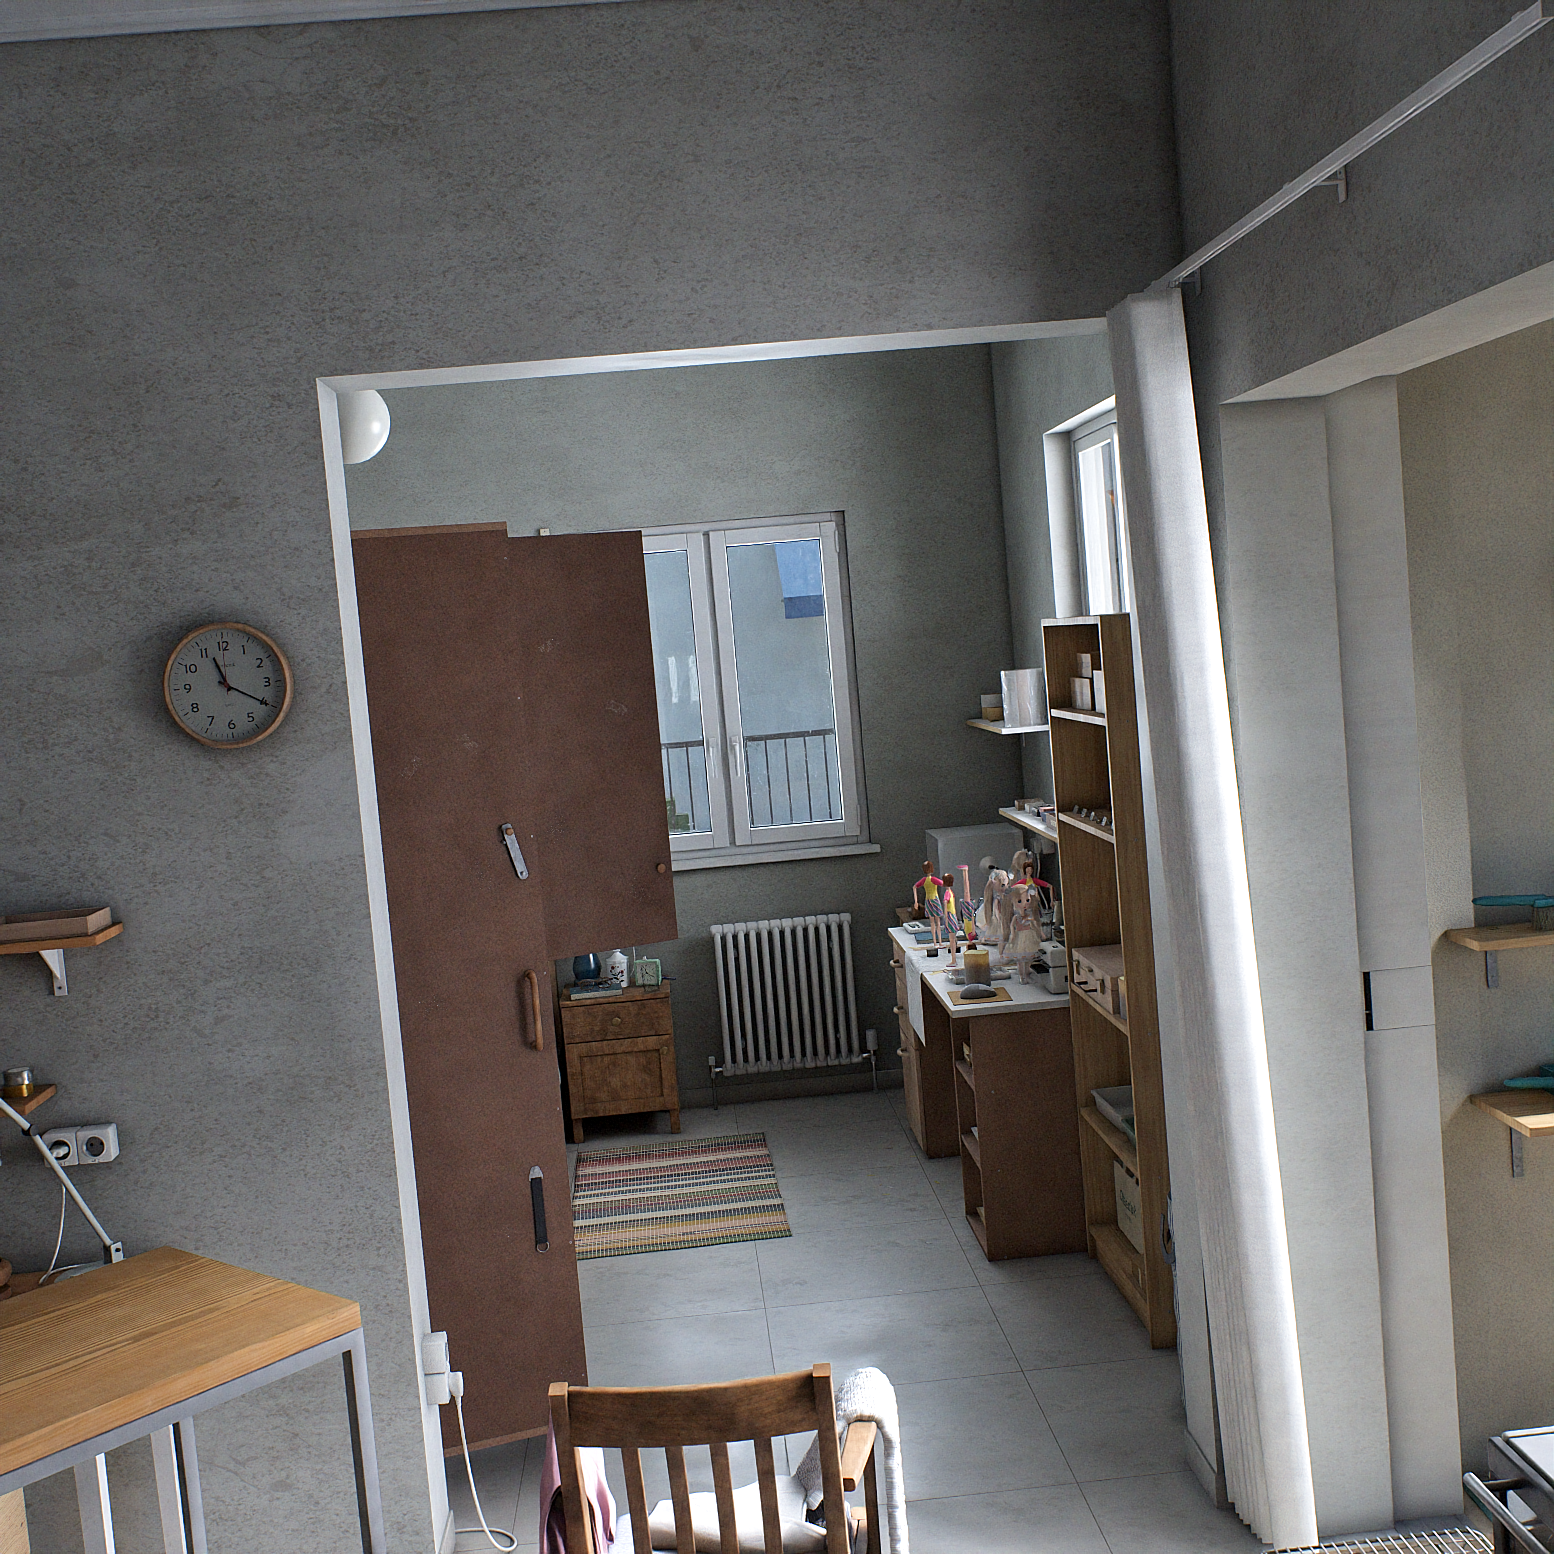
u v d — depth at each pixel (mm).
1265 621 3468
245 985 3558
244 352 3478
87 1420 2219
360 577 3958
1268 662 3474
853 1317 4945
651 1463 4168
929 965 5911
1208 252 3130
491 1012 4094
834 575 7243
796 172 3517
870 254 3536
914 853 7303
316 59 3450
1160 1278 4553
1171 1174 3897
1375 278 2658
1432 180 2442
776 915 7287
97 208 3444
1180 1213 3851
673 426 7134
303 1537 3638
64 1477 3602
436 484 7094
